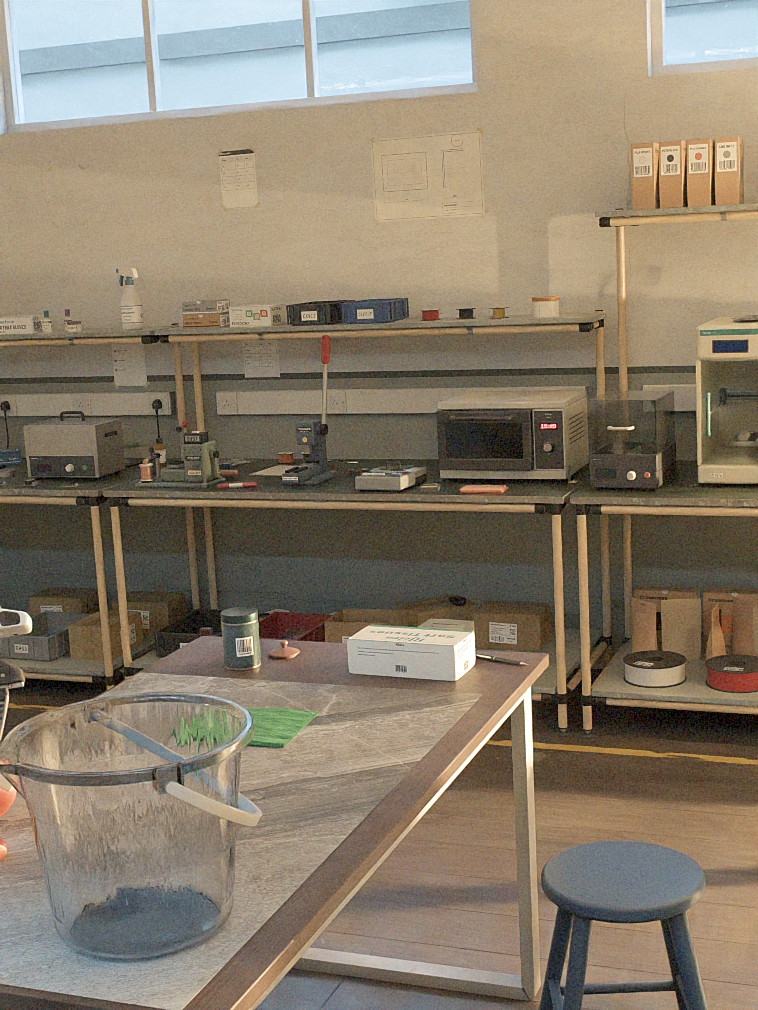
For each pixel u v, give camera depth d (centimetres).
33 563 622.3
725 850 380.4
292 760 248.4
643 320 513.4
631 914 252.5
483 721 263.4
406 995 316.3
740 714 483.8
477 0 513.2
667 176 474.3
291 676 296.8
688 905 256.1
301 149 546.2
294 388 564.9
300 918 190.6
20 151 588.1
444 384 543.3
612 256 513.1
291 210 552.0
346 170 541.5
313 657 309.5
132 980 176.5
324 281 552.6
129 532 602.8
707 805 410.2
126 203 575.7
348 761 246.5
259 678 296.6
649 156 475.1
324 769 243.4
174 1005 170.2
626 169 505.9
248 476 528.5
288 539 577.8
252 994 174.1
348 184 542.2
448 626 492.6
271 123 548.4
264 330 530.9
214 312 541.1
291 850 211.7
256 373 569.2
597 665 541.2
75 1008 172.4
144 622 576.4
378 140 535.0
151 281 578.2
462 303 535.3
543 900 357.6
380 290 545.4
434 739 255.0
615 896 257.4
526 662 297.8
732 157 466.3
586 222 514.1
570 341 523.8
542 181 516.9
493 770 445.4
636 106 500.9
